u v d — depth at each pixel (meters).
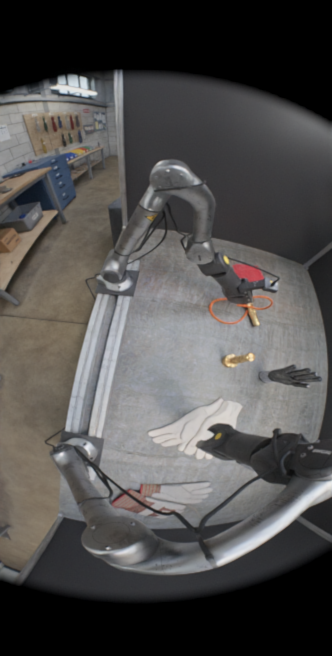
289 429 0.496
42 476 1.013
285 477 0.101
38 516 0.824
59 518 0.352
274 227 0.574
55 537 0.230
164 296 0.656
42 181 1.196
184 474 0.462
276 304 0.656
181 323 0.624
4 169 0.933
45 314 1.436
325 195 0.269
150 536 0.074
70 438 0.464
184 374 0.572
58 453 0.339
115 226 1.222
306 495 0.059
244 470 0.454
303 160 0.168
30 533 0.681
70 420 0.487
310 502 0.050
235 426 0.514
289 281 0.699
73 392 0.514
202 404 0.541
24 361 1.314
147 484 0.447
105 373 0.534
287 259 0.749
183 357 0.589
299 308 0.654
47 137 0.961
